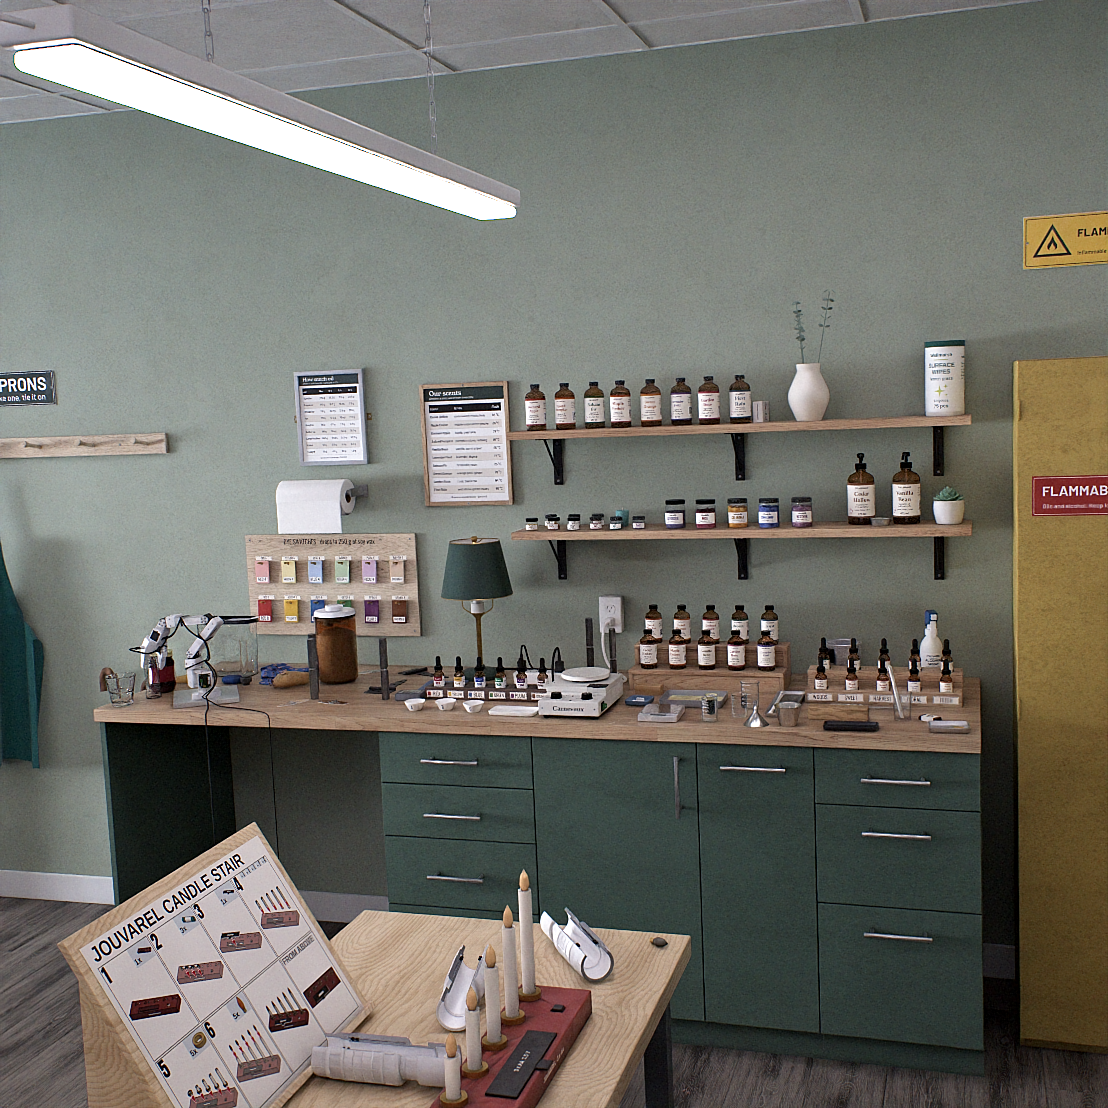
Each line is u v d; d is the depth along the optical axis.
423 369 4.296
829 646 3.868
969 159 3.746
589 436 3.935
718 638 3.948
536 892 3.675
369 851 4.579
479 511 4.303
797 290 3.926
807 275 3.912
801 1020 3.502
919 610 3.942
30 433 4.757
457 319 4.241
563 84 4.048
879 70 3.785
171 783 4.342
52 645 4.846
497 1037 1.819
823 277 3.900
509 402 4.227
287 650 4.571
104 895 4.902
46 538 4.794
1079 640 3.405
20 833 4.993
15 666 4.885
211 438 4.551
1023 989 3.559
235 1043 1.753
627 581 4.190
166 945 1.748
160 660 4.102
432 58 3.958
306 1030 1.878
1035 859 3.507
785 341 3.954
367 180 1.809
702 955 3.560
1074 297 3.714
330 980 1.979
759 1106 3.346
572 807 3.612
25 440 4.745
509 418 4.223
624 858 3.587
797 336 3.943
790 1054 3.590
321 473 4.449
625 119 4.008
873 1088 3.410
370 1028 1.972
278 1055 1.806
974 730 3.330
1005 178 3.726
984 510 3.853
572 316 4.132
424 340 4.283
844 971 3.452
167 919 1.775
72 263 4.619
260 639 4.596
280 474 4.493
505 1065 1.766
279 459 4.487
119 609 4.745
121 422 4.644
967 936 3.349
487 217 2.228
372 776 4.539
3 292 4.713
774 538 4.038
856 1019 3.459
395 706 3.852
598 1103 1.739
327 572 4.470
